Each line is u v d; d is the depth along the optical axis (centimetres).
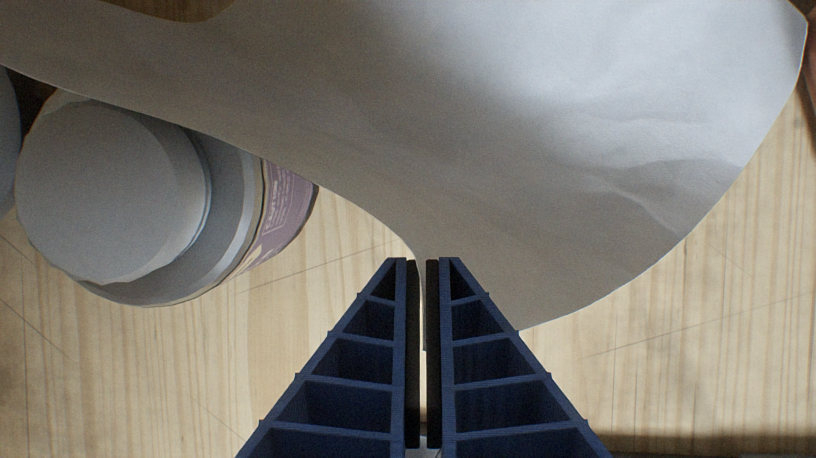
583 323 32.8
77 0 26.9
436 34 31.6
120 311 35.3
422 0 31.8
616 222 26.8
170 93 23.2
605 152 29.5
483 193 25.8
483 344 15.2
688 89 30.7
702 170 29.5
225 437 35.3
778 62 29.9
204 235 27.9
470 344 15.2
